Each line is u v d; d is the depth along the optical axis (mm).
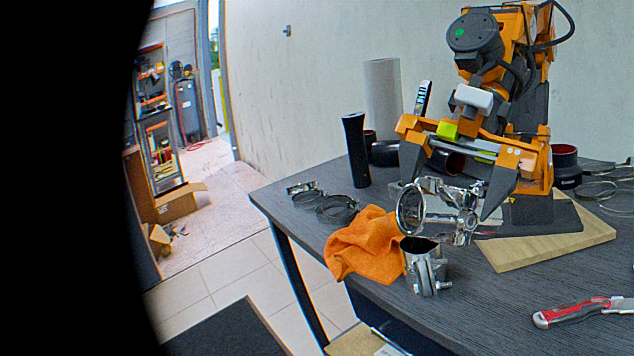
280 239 932
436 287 563
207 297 1395
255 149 3035
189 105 4019
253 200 853
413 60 1486
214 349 1086
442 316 522
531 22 484
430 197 376
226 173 3121
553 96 1227
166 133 3947
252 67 2583
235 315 1335
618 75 1101
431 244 622
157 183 2350
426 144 431
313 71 1951
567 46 1148
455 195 402
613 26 1059
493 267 640
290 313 1462
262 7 2218
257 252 1890
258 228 2160
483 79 425
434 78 1456
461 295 570
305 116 2154
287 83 2202
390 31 1509
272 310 1451
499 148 433
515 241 690
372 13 1538
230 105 3291
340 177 1003
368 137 1083
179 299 1295
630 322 518
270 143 2701
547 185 703
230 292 1490
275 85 2340
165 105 2353
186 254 1699
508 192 435
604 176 977
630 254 682
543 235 711
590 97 1166
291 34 2013
